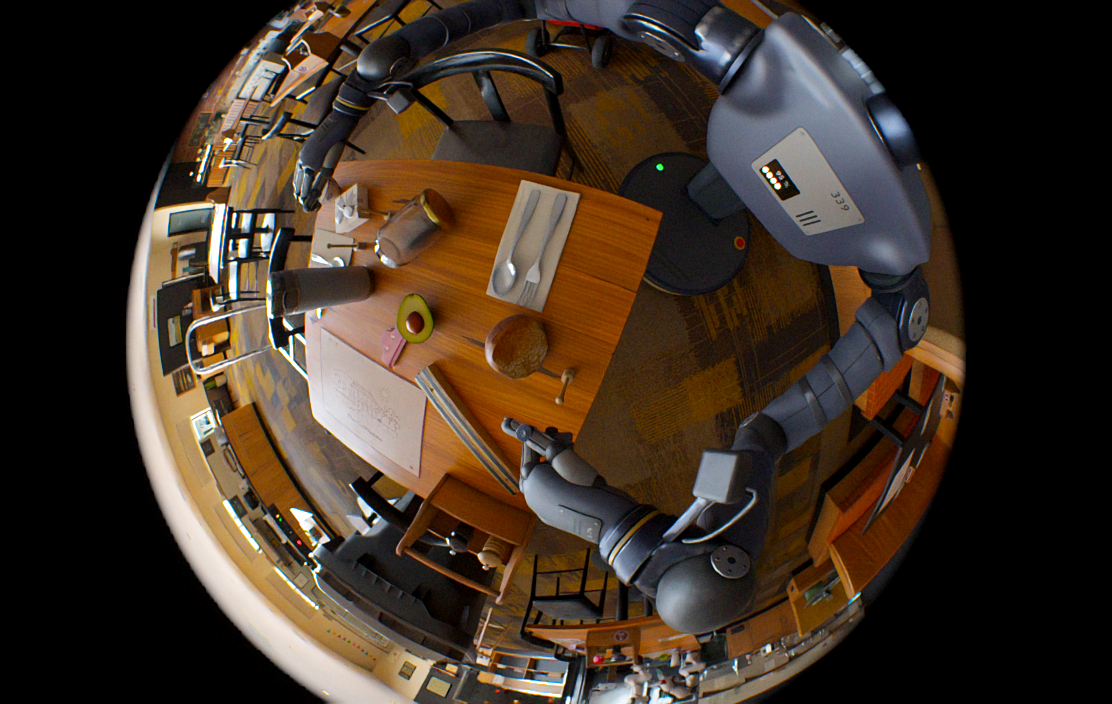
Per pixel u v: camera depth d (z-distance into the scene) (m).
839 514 0.707
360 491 0.747
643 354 1.159
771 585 1.423
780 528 1.223
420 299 0.447
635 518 0.154
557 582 1.631
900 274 0.076
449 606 0.634
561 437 0.267
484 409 0.512
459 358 0.496
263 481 1.975
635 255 0.395
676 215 0.768
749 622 1.514
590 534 0.172
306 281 0.318
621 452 1.293
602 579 1.627
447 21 0.142
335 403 0.624
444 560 0.860
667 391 1.175
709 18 0.064
